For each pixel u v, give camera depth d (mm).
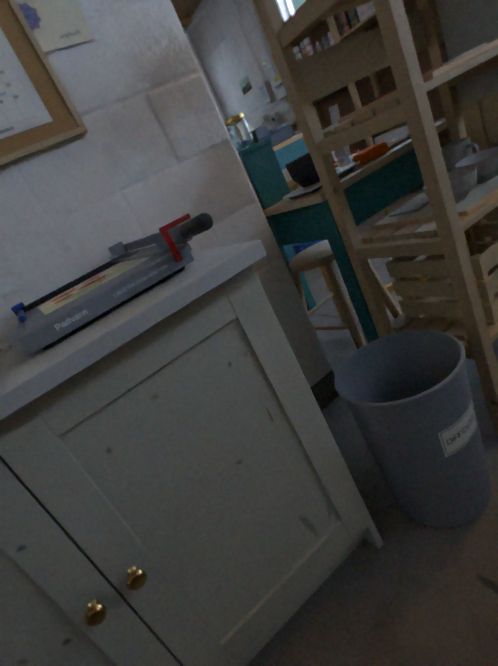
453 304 1148
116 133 1133
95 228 1133
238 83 5685
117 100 1125
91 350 586
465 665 749
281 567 876
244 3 4852
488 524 951
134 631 718
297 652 893
